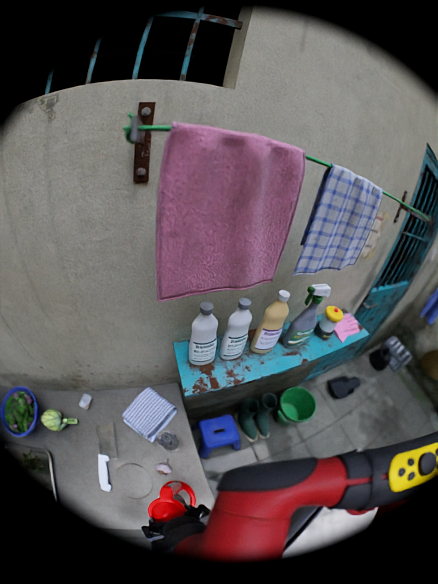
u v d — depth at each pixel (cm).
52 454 35.4
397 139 42.5
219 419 109.4
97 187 30.4
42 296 37.4
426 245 108.7
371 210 37.4
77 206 30.6
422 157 50.4
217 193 25.5
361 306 106.6
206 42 95.4
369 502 8.3
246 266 33.9
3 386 44.1
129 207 35.5
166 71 164.5
